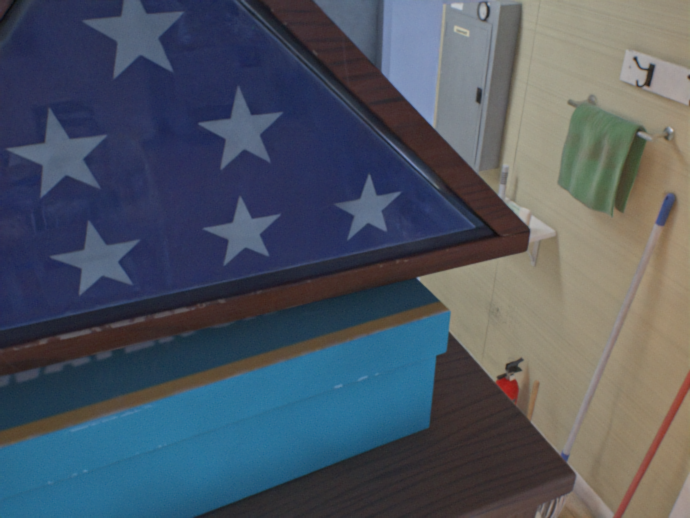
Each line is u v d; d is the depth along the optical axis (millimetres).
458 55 2491
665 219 1820
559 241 2314
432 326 381
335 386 370
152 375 333
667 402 1982
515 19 2258
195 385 327
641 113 1845
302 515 381
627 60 1827
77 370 337
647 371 2037
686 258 1802
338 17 539
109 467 331
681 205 1780
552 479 403
